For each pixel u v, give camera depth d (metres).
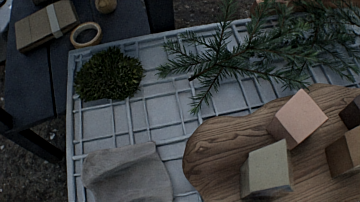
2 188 0.749
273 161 0.204
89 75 0.370
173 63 0.396
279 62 0.411
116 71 0.374
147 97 0.380
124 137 0.356
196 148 0.312
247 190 0.244
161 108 0.377
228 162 0.301
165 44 0.413
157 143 0.342
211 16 1.103
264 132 0.317
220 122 0.327
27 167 0.790
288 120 0.263
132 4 0.740
